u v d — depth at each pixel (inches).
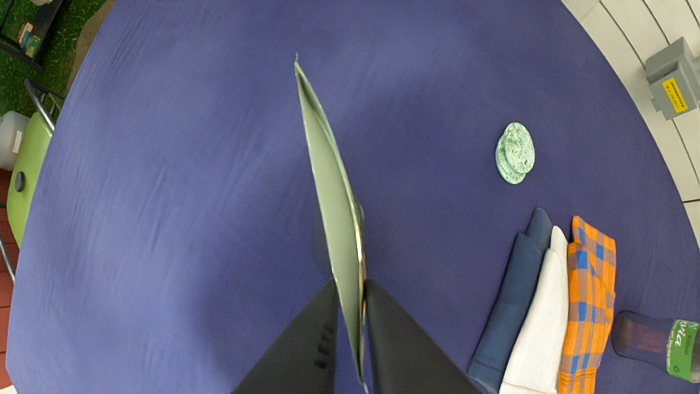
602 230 14.14
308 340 3.39
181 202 13.82
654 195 14.14
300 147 13.83
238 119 13.74
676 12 9.90
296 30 13.64
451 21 13.71
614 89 13.89
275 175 13.85
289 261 13.98
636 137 14.01
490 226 14.05
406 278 14.06
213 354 14.05
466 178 13.97
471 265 14.09
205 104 13.69
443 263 14.07
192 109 13.68
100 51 13.38
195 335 14.02
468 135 13.91
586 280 12.14
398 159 13.91
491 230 14.05
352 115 13.82
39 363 13.92
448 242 14.04
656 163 14.08
